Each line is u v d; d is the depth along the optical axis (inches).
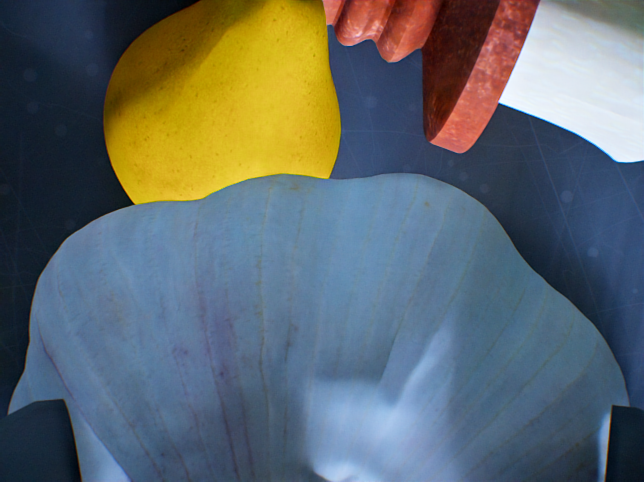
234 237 4.34
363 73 15.98
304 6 13.23
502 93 13.54
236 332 4.16
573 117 14.43
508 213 16.15
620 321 16.28
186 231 4.50
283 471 4.09
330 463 4.07
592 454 4.27
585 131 14.66
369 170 16.02
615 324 16.27
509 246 4.58
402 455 4.07
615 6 14.15
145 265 4.49
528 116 16.13
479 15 13.45
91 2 15.75
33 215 15.77
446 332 4.18
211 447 4.14
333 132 14.09
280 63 13.22
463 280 4.27
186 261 4.38
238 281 4.23
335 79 15.96
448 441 4.09
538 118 16.14
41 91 15.74
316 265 4.27
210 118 13.33
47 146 15.76
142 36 14.15
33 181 15.76
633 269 16.27
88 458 4.30
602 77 14.04
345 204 4.48
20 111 15.73
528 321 4.38
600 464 4.31
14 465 3.11
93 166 15.80
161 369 4.27
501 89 13.50
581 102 14.22
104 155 15.81
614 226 16.24
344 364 4.12
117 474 4.23
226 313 4.19
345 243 4.33
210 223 4.44
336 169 15.99
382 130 16.02
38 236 15.78
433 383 4.13
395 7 14.00
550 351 4.34
